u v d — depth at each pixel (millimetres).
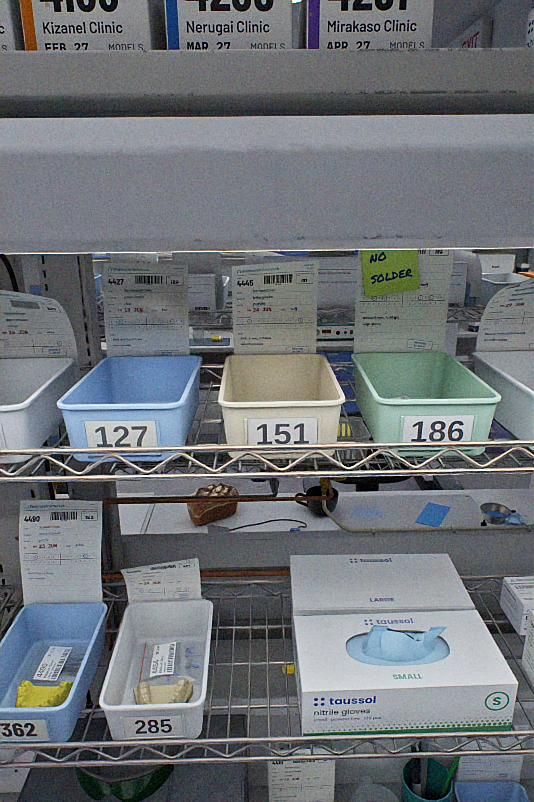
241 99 623
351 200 270
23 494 867
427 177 267
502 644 1367
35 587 805
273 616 1446
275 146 263
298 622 748
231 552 1380
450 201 271
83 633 813
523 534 1380
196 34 464
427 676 660
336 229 274
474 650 698
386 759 1004
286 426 538
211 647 1367
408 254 658
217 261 1256
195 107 671
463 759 968
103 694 653
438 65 430
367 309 685
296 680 724
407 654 690
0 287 821
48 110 681
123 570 757
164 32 531
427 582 823
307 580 830
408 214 272
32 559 798
